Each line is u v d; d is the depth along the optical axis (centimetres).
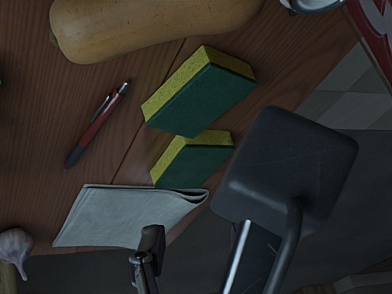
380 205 281.7
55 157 46.4
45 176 49.5
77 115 40.8
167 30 26.9
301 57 38.0
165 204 58.7
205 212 250.0
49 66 34.9
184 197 56.6
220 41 35.0
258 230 11.2
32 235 63.1
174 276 353.4
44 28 31.5
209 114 39.7
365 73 158.5
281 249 9.2
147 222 63.2
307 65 39.0
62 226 61.9
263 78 39.8
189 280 370.5
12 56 33.4
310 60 38.5
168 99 37.8
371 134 198.1
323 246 342.8
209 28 26.7
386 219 308.3
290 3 13.3
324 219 9.6
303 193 9.7
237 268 11.7
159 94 38.8
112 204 56.9
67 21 27.0
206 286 396.7
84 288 345.8
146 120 40.0
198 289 401.8
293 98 43.2
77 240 65.8
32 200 54.0
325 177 9.7
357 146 9.9
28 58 33.8
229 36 34.7
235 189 10.1
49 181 50.6
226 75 35.3
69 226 60.9
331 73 156.0
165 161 48.2
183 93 36.6
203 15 25.8
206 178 50.5
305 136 10.0
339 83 161.8
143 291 20.6
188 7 25.6
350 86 164.4
